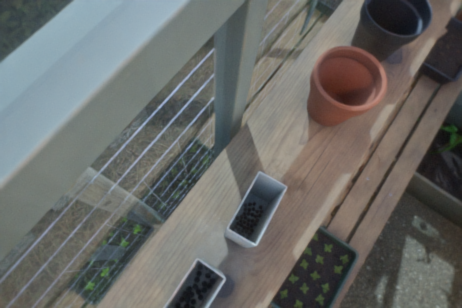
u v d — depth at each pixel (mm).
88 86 134
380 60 487
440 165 1621
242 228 411
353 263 830
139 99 169
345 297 1577
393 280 1611
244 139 451
